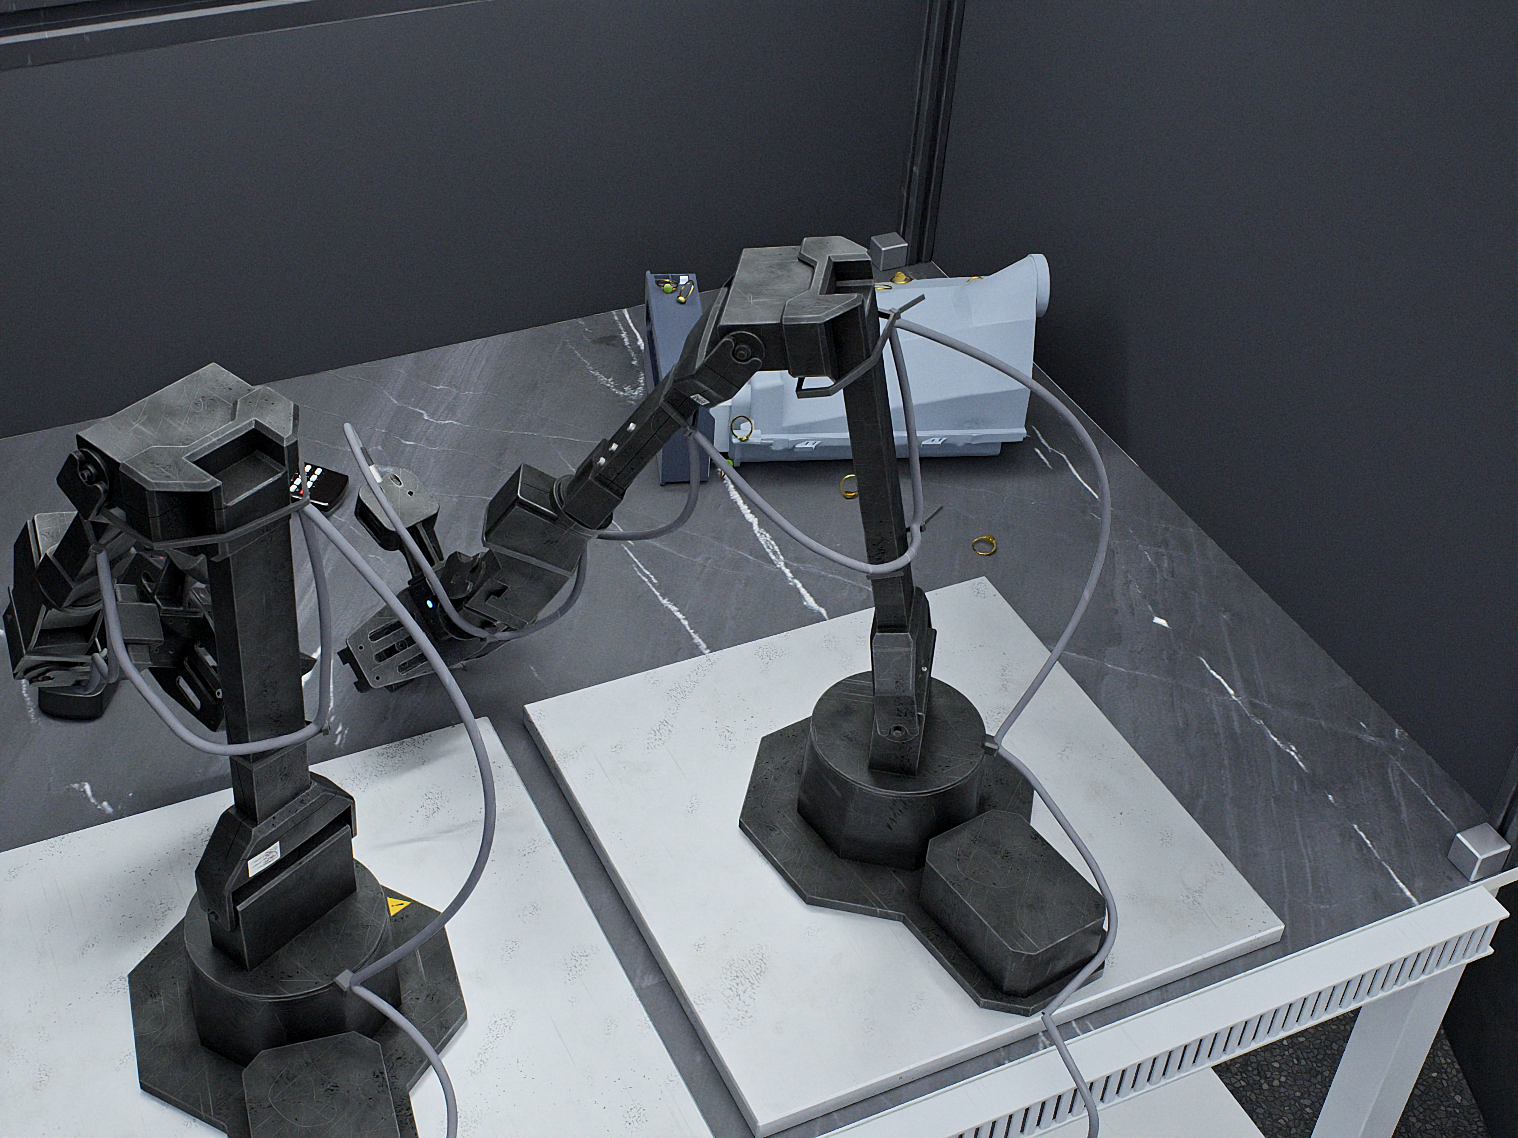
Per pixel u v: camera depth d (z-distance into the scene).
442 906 1.384
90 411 1.808
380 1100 1.199
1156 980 1.379
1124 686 1.620
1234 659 1.652
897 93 1.991
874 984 1.354
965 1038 1.324
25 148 1.637
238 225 1.762
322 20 0.687
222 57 1.664
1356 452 1.569
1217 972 1.401
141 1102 1.252
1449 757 1.557
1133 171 1.745
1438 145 1.412
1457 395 1.454
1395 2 1.416
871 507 1.282
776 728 1.535
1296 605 1.684
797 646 1.608
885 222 2.083
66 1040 1.284
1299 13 1.507
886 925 1.393
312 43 1.691
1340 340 1.554
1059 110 1.824
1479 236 1.397
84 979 1.321
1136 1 1.683
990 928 1.326
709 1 1.834
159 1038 1.278
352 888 1.280
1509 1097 1.815
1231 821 1.512
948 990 1.353
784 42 1.897
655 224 1.957
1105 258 1.815
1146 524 1.783
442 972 1.330
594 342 1.954
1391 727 1.600
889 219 2.083
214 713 1.347
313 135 1.742
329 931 1.258
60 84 1.618
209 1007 1.242
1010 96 1.892
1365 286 1.514
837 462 1.828
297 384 1.874
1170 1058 1.369
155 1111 1.247
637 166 1.908
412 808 1.452
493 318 1.940
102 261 1.726
